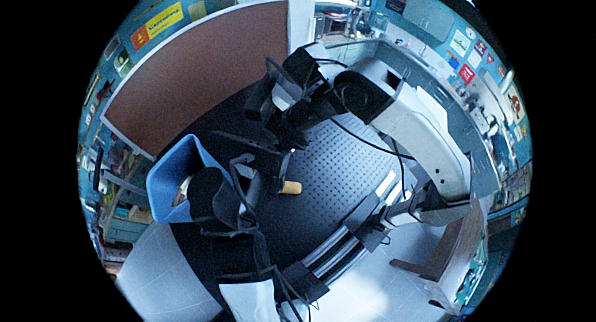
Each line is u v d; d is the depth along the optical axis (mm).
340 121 750
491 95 598
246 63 690
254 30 535
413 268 780
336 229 534
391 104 124
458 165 109
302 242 508
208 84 618
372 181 622
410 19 1024
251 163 175
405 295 925
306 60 170
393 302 904
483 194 1095
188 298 751
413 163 1687
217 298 349
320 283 402
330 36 1299
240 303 96
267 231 518
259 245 160
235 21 422
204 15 562
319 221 545
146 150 509
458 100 1158
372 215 507
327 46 1164
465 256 421
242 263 133
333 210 565
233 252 143
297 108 240
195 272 390
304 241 510
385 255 1212
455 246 512
